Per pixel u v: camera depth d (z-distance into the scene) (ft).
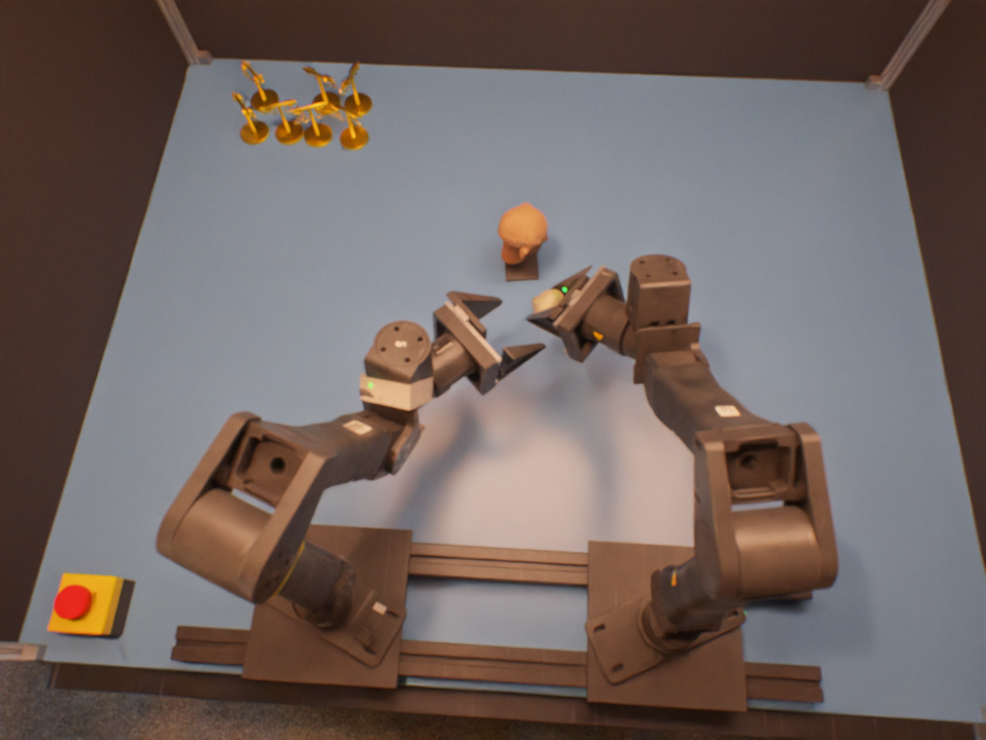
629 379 3.423
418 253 3.709
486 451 3.292
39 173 2.980
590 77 4.161
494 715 2.875
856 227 3.742
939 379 3.406
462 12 3.846
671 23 3.831
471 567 2.963
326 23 3.968
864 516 3.158
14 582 2.955
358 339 3.521
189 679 2.939
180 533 1.689
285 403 3.395
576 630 2.987
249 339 3.528
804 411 3.351
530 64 4.152
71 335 3.248
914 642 2.955
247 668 2.804
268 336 3.533
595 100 4.094
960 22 3.442
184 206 3.840
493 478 3.243
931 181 3.619
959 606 3.008
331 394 3.410
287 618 2.874
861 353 3.463
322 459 1.759
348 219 3.796
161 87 3.928
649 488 3.217
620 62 4.099
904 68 3.938
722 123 4.019
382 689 2.917
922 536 3.122
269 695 2.913
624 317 2.666
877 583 3.047
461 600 3.039
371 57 4.176
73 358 3.271
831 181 3.857
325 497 3.217
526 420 3.349
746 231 3.740
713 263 3.667
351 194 3.858
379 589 2.914
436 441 3.314
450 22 3.912
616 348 2.703
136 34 3.654
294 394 3.412
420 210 3.813
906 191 3.827
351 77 3.883
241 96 3.847
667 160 3.923
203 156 3.969
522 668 2.832
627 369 3.444
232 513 1.721
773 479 1.812
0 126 2.746
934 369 3.426
